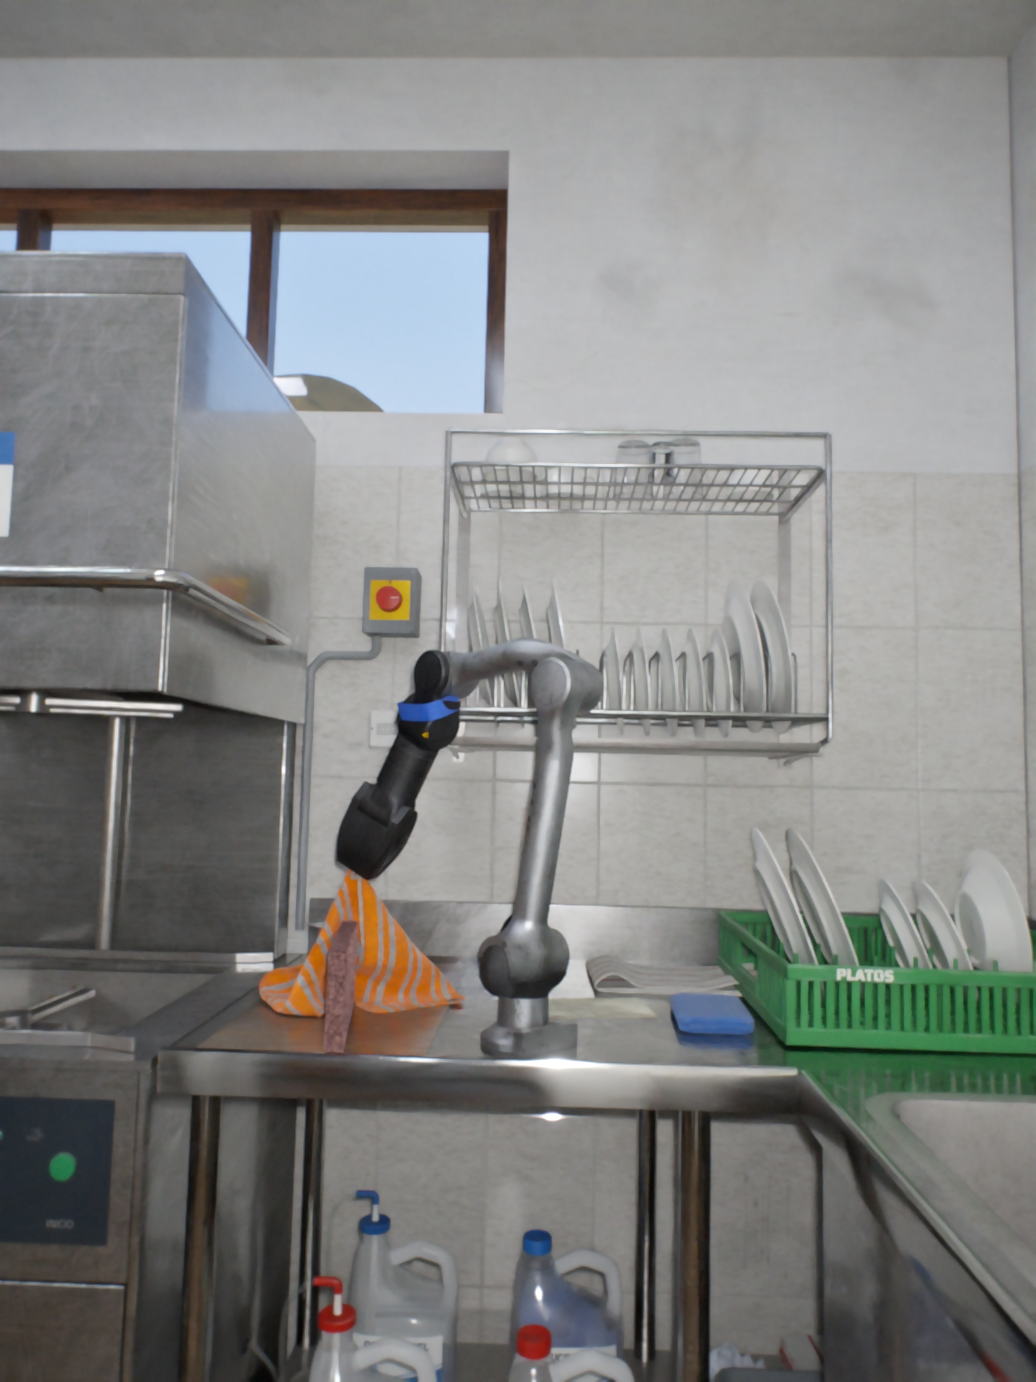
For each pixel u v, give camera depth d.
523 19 1.868
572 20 1.867
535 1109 1.779
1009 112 1.936
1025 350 1.848
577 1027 1.200
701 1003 1.357
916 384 1.882
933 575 1.844
